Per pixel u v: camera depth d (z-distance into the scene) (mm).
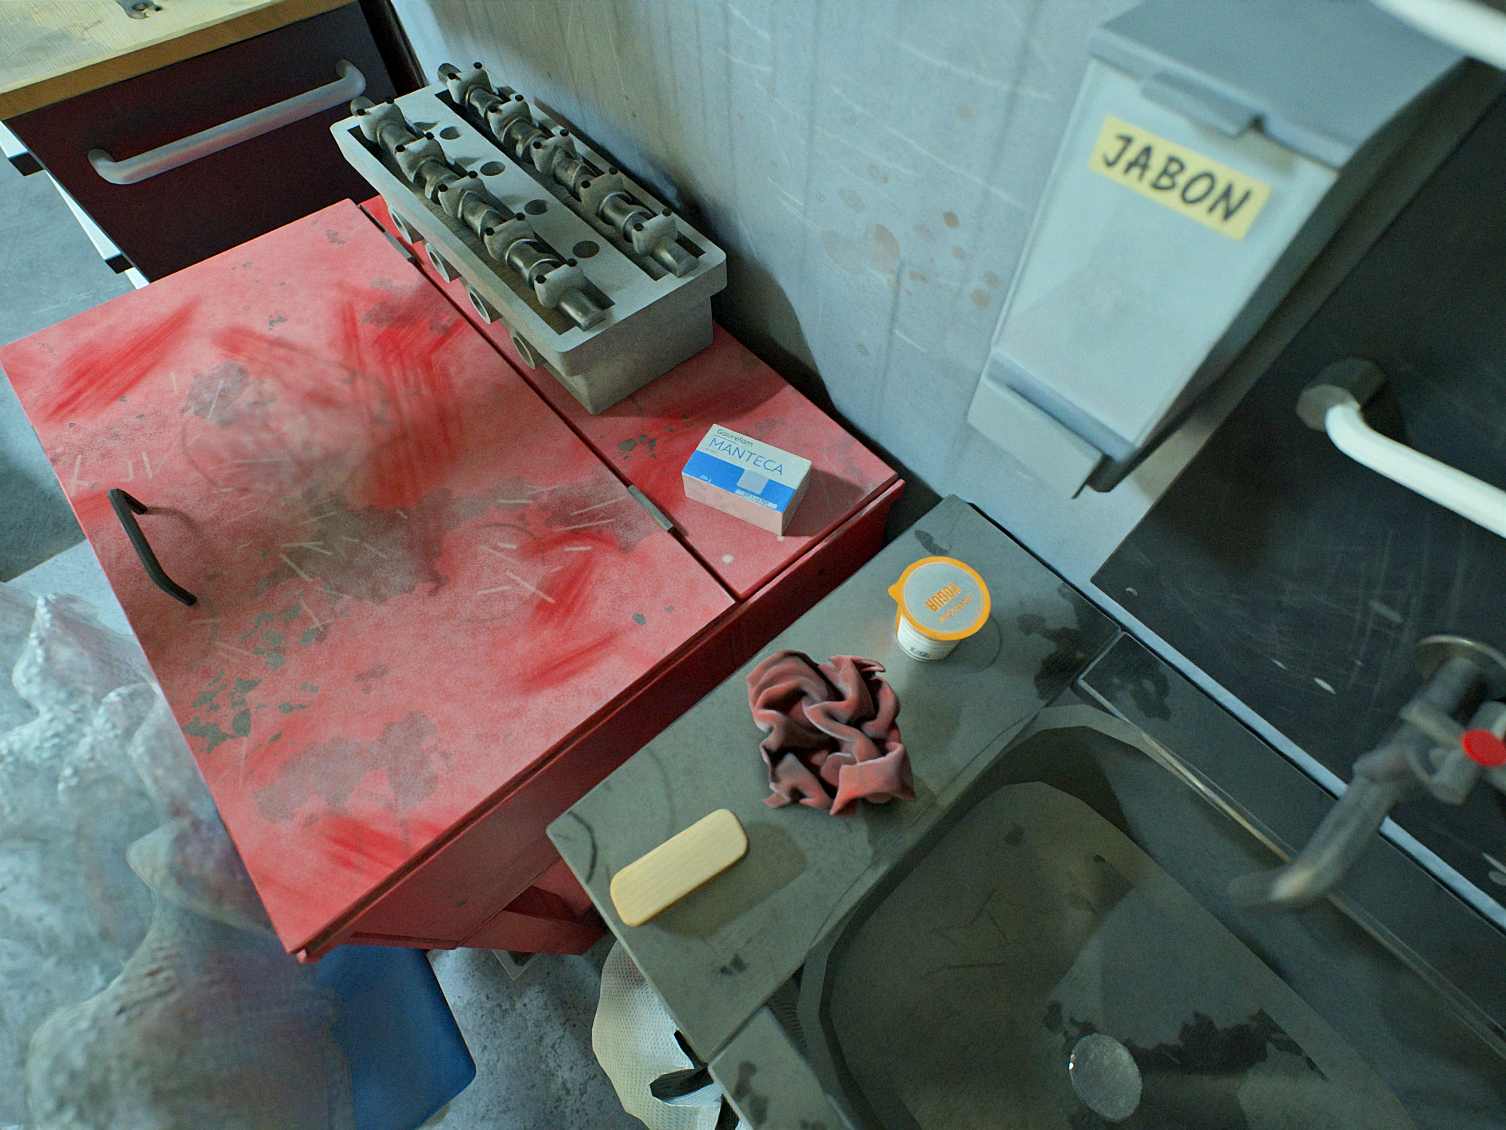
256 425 699
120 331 763
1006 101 424
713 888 499
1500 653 379
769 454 639
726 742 549
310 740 545
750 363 748
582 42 730
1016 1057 573
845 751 534
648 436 700
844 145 540
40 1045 1141
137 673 1447
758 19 533
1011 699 565
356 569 619
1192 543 493
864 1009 587
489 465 674
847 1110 442
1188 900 613
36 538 1606
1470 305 308
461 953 1198
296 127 1082
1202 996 593
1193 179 280
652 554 625
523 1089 1107
